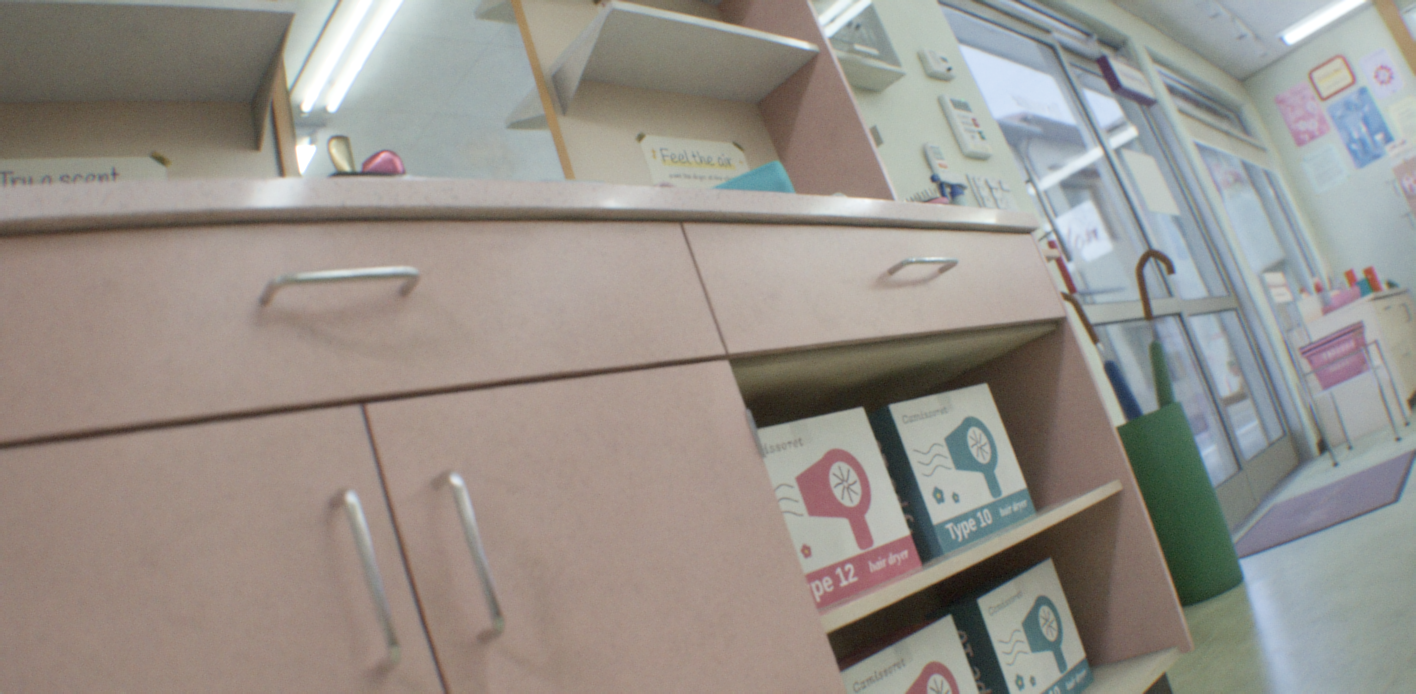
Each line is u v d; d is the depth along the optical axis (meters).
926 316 1.238
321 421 0.661
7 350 0.513
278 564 0.600
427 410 0.724
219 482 0.592
